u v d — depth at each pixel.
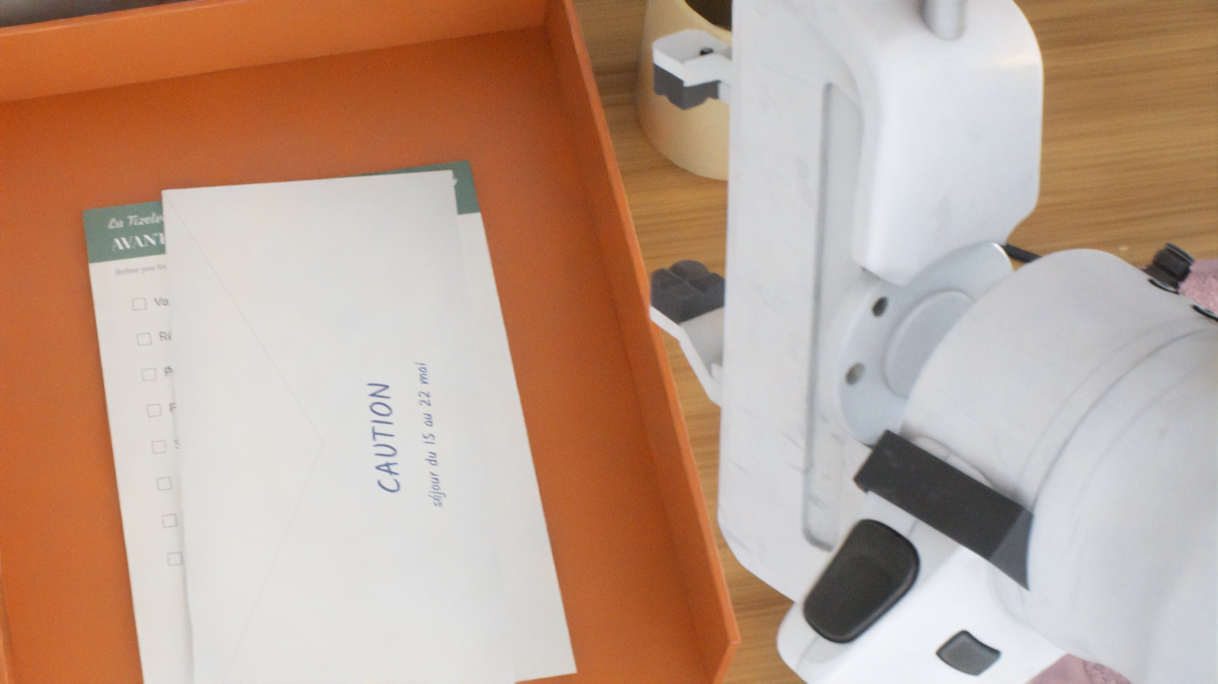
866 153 0.622
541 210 0.980
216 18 0.976
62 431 0.939
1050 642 0.609
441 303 0.959
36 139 0.996
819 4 0.627
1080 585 0.580
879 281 0.648
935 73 0.615
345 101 1.003
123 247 0.971
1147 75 1.013
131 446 0.935
